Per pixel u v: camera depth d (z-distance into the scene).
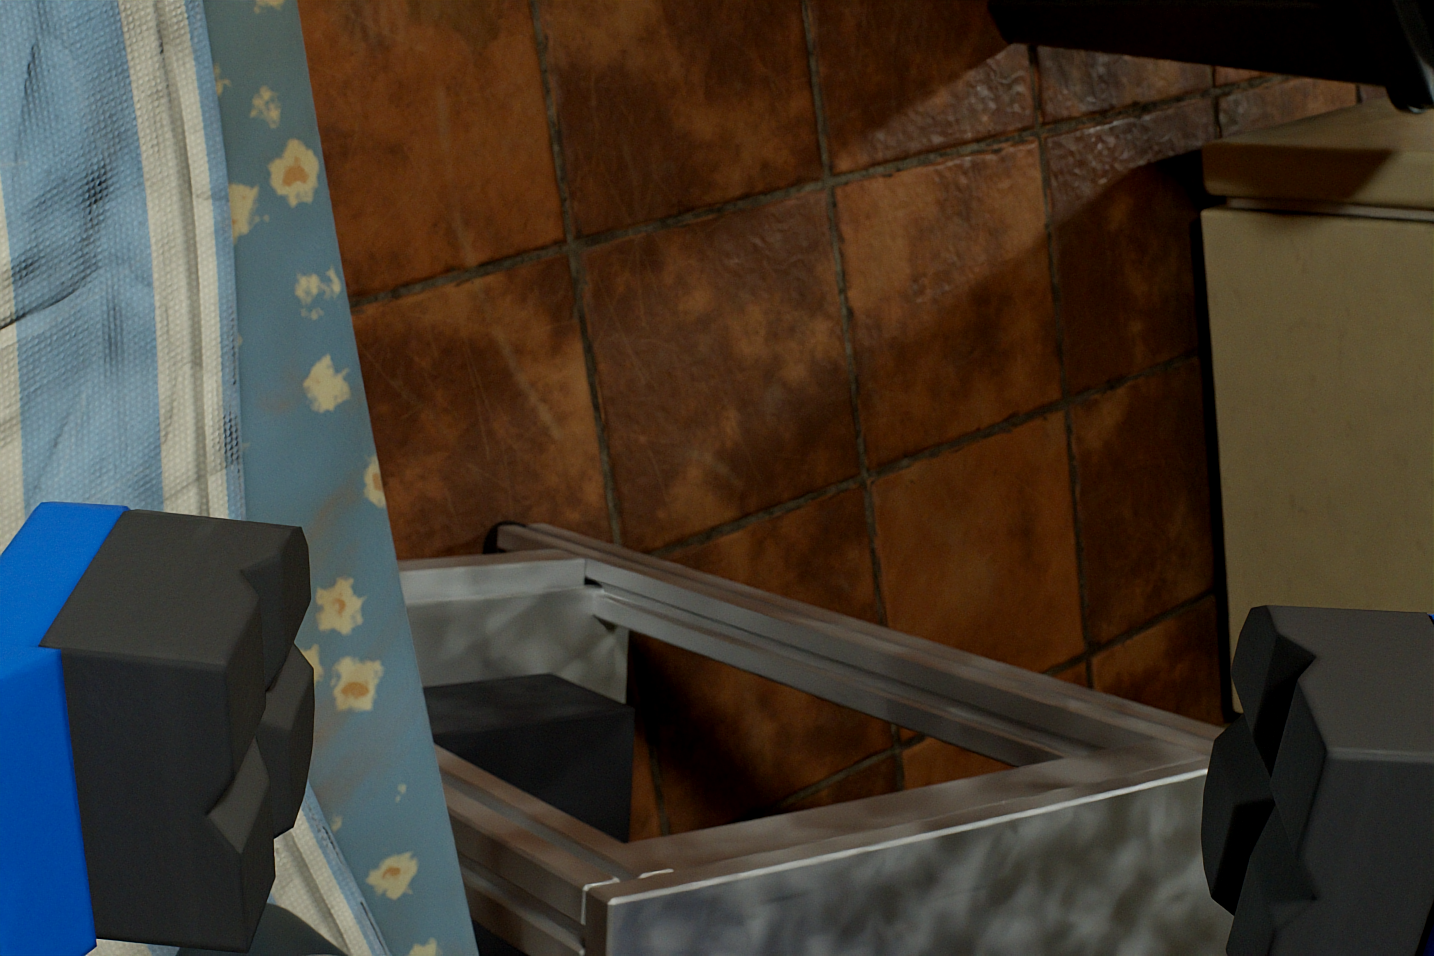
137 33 0.323
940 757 1.729
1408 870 0.091
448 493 1.381
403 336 1.341
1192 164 1.829
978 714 1.013
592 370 1.446
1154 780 0.829
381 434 1.341
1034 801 0.792
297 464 0.357
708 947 0.682
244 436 0.349
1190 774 0.842
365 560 0.368
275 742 0.102
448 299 1.359
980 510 1.714
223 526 0.100
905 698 1.052
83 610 0.091
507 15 1.353
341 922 0.374
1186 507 1.893
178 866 0.093
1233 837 0.104
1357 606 1.761
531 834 0.717
